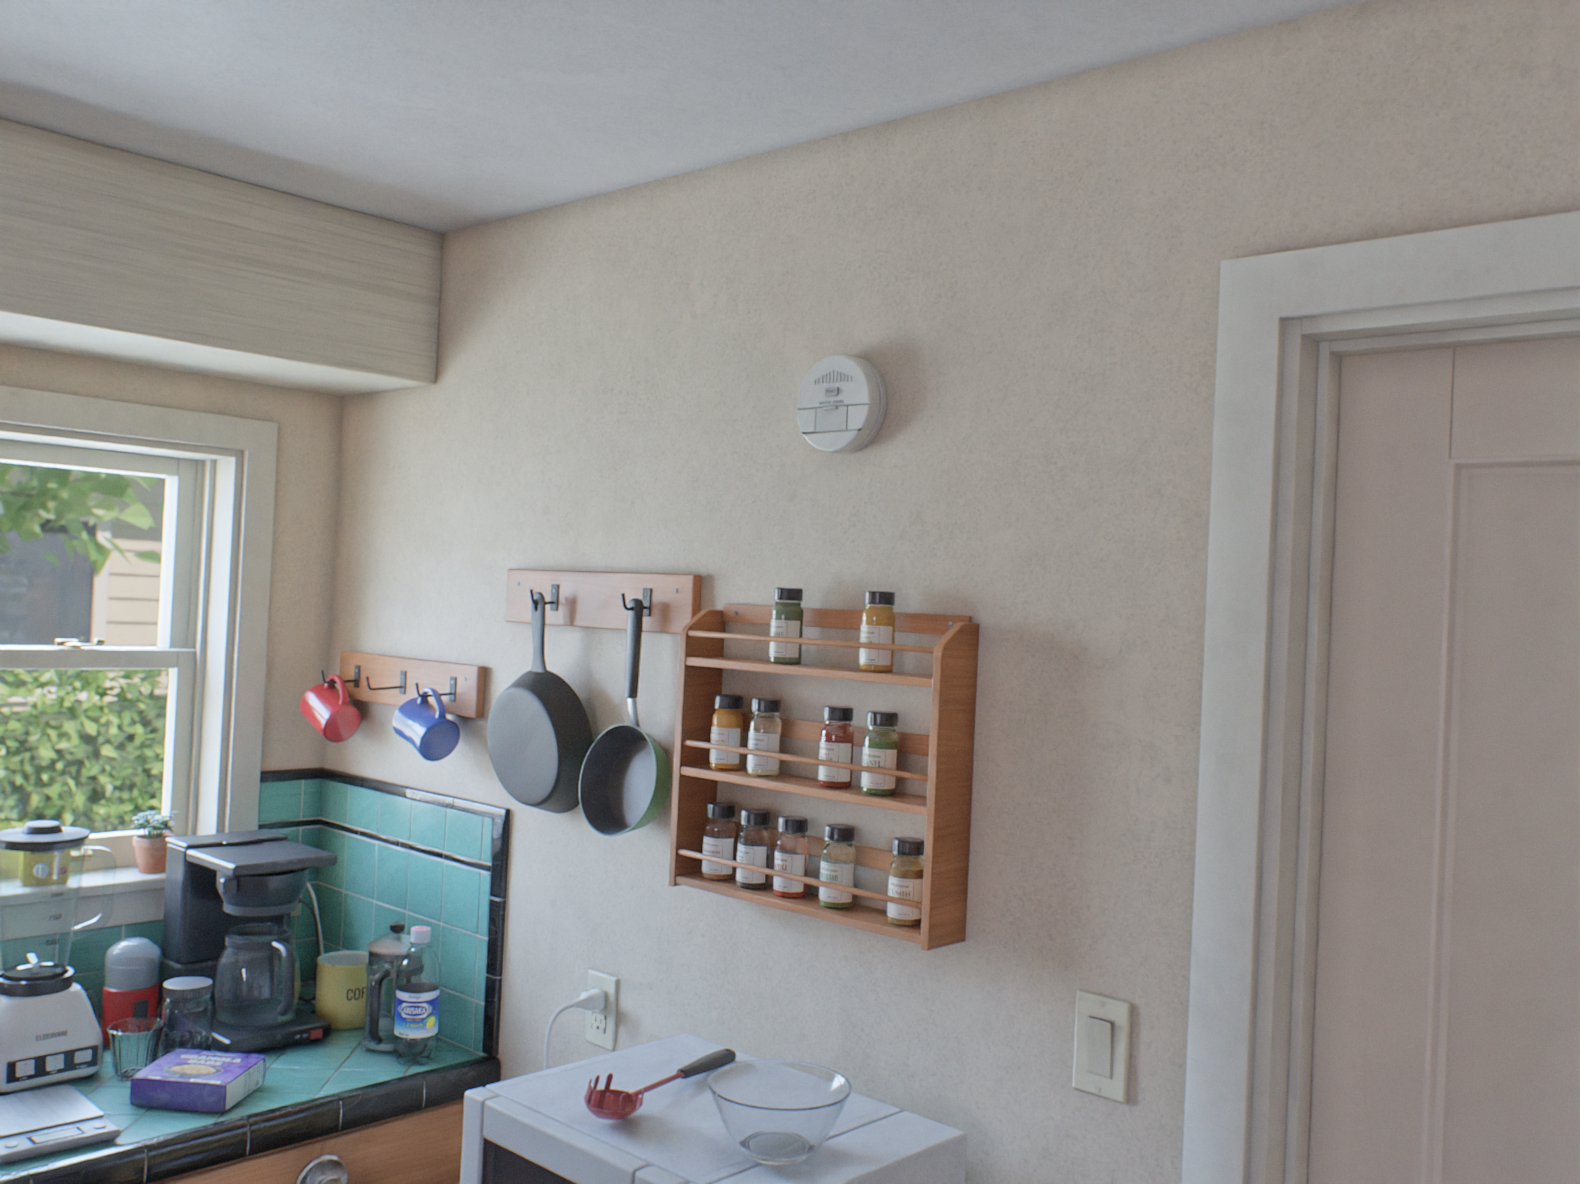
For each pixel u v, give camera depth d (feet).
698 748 6.612
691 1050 6.165
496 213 7.985
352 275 8.055
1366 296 4.668
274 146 6.940
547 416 7.730
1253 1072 4.865
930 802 5.541
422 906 8.298
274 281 7.711
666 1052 6.122
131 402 8.221
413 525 8.588
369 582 8.903
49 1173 6.041
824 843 6.211
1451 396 4.784
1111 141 5.407
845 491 6.245
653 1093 5.609
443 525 8.369
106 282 7.059
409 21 5.324
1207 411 5.091
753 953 6.506
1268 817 4.873
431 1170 7.515
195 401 8.498
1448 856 4.758
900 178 6.108
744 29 5.252
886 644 5.745
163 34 5.566
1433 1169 4.744
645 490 7.153
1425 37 4.625
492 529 8.033
